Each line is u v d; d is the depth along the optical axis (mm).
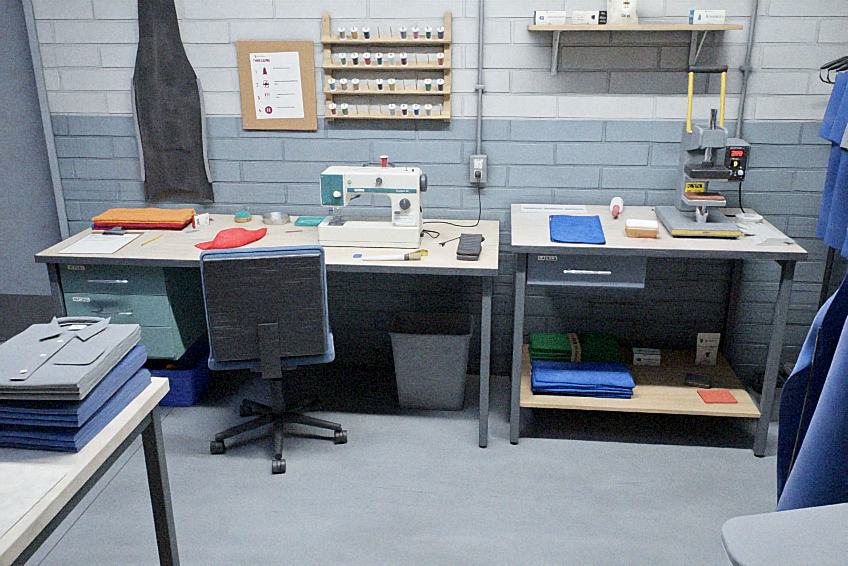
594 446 3081
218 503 2727
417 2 3170
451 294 3580
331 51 3271
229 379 3668
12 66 3600
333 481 2854
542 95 3243
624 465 2949
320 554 2465
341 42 3207
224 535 2557
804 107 3145
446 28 3175
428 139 3354
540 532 2566
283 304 2684
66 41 3378
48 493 1294
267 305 2676
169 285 3021
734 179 2934
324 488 2812
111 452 1468
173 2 3216
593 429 3209
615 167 3310
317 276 2661
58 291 3035
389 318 3654
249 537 2547
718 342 3335
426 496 2762
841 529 1164
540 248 2776
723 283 3425
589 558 2441
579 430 3201
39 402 1429
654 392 3116
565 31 3146
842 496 1640
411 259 2870
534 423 3258
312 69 3291
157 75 3323
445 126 3326
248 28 3277
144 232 3255
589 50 3160
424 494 2774
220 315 2663
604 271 2790
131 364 1605
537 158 3330
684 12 3075
